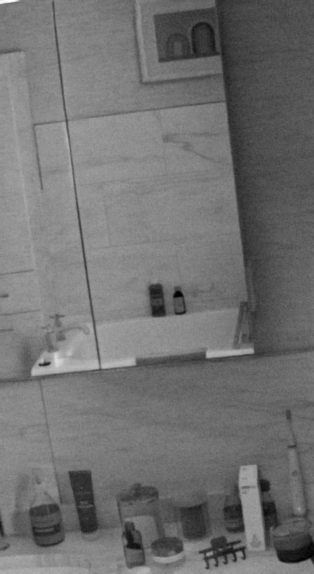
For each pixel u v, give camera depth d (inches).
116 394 99.73
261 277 97.68
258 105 93.96
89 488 99.14
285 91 93.70
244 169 95.31
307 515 101.19
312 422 100.61
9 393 99.58
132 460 101.31
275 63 93.09
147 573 90.87
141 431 100.62
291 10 91.98
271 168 95.32
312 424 100.66
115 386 99.54
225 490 98.29
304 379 99.61
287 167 95.32
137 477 101.73
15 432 100.51
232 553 93.36
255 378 99.52
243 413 100.32
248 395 99.91
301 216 96.39
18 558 98.41
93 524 99.75
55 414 100.13
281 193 95.87
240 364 99.19
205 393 99.81
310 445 101.16
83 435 100.66
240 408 100.20
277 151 94.97
